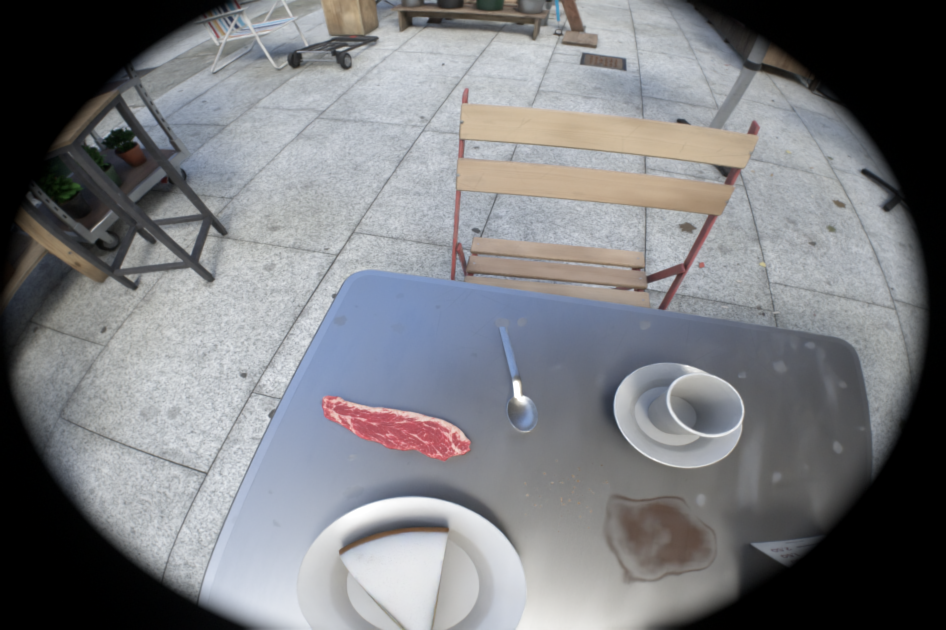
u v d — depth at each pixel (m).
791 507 0.306
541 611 0.266
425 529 0.280
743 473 0.327
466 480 0.327
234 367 1.137
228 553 0.286
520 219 1.500
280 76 2.280
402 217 1.504
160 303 1.267
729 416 0.308
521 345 0.403
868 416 0.353
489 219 1.499
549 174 0.563
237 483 0.946
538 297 0.438
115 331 1.202
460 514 0.295
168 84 2.333
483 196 1.576
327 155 1.741
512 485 0.325
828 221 1.542
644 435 0.340
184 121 1.981
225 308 1.257
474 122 0.521
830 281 1.345
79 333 1.195
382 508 0.297
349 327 0.414
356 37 2.529
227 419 1.045
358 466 0.333
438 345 0.402
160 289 1.302
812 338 0.409
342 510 0.312
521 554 0.293
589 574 0.283
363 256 1.388
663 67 2.421
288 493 0.318
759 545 0.283
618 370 0.387
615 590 0.274
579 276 0.795
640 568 0.284
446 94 2.087
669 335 0.410
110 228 1.491
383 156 1.733
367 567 0.255
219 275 1.337
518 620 0.247
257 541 0.294
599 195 0.577
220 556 0.285
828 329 1.224
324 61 2.406
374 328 0.413
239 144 1.815
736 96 1.491
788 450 0.337
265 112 1.998
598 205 1.551
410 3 2.533
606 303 0.434
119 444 0.989
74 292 1.296
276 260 1.376
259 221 1.492
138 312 1.246
